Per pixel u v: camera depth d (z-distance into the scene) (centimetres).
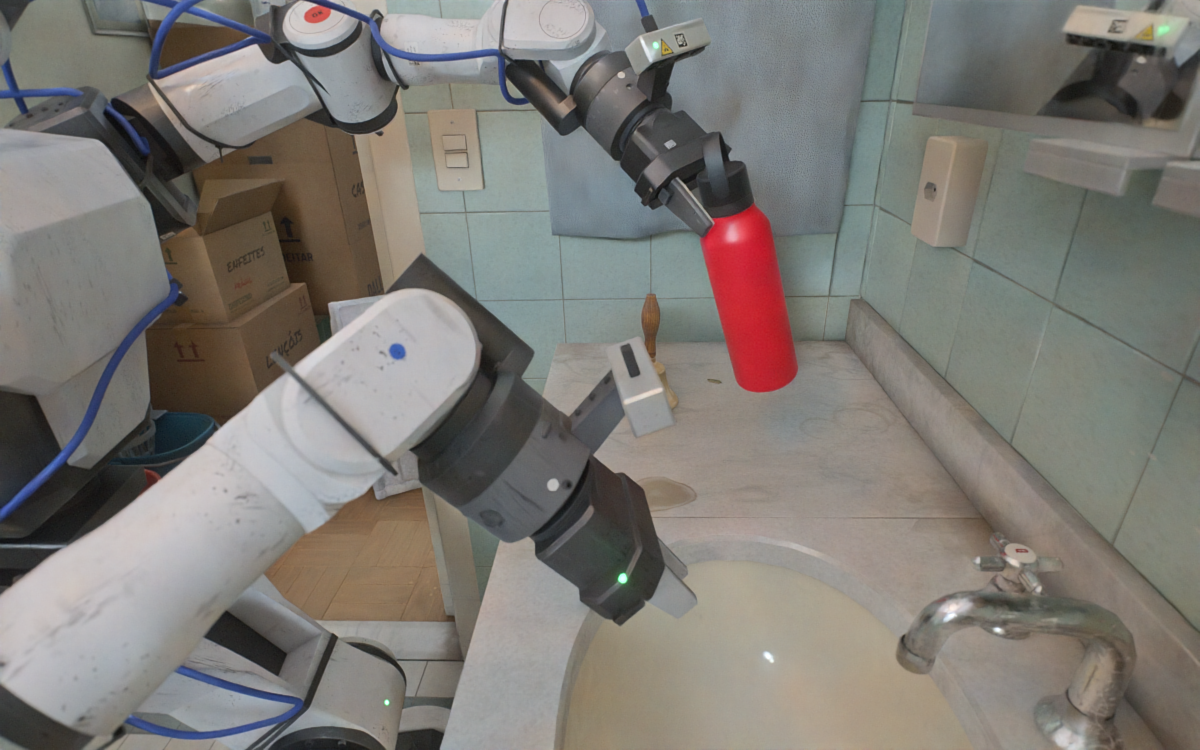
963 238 72.1
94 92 63.5
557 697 47.7
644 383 36.0
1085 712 42.1
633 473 74.1
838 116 88.2
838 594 61.3
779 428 82.5
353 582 176.7
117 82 226.4
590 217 94.9
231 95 66.4
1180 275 43.9
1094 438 52.3
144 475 66.9
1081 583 50.8
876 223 99.6
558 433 38.0
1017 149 62.6
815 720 61.4
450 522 131.8
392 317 31.9
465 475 35.5
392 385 31.2
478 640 52.8
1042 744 43.5
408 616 164.9
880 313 98.0
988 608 38.6
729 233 62.0
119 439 57.4
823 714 61.4
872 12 82.7
